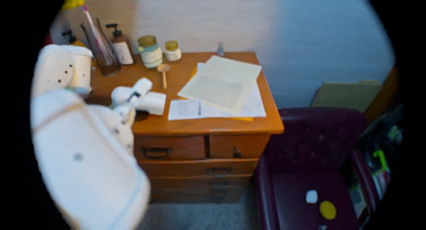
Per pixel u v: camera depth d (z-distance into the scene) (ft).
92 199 0.256
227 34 2.268
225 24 2.163
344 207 2.621
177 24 2.135
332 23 2.137
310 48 2.447
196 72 2.024
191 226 3.678
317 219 2.502
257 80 1.935
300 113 2.440
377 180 3.489
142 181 0.366
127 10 1.947
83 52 0.971
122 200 0.299
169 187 2.887
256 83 1.889
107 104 1.649
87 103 1.657
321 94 2.927
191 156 1.925
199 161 2.052
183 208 3.948
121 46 1.906
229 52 2.370
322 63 2.656
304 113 2.438
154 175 2.364
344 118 2.413
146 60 1.993
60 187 0.223
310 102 3.381
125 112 0.639
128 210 0.293
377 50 2.421
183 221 3.747
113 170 0.312
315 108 2.523
